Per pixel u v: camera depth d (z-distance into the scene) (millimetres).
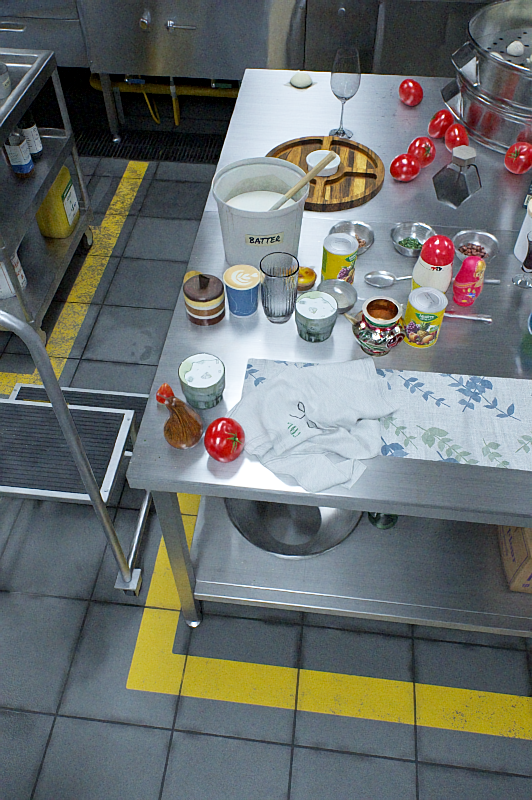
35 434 1603
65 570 1906
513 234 1597
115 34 2934
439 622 1584
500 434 1215
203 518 1762
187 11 2825
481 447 1197
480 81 1756
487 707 1664
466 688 1693
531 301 1445
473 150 1584
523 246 1501
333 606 1606
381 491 1140
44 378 1118
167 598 1850
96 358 2439
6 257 2061
